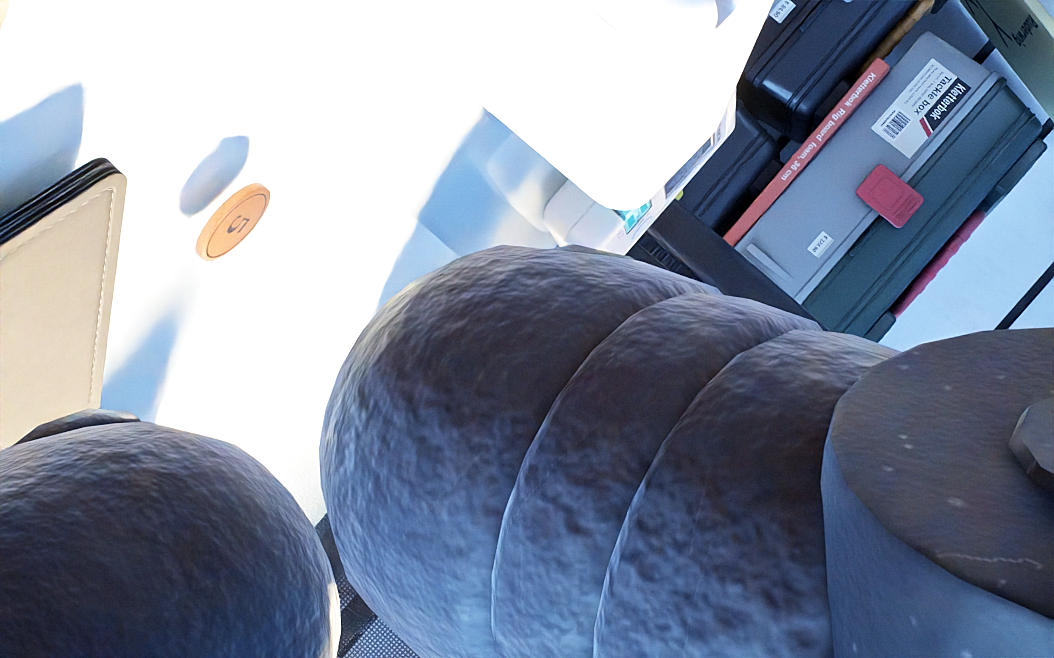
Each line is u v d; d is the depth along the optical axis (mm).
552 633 61
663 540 58
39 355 313
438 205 524
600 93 254
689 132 269
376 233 490
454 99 458
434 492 64
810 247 1604
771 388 60
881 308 1597
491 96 286
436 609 66
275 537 82
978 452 54
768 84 1636
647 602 58
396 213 492
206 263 391
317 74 364
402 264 540
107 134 302
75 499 77
